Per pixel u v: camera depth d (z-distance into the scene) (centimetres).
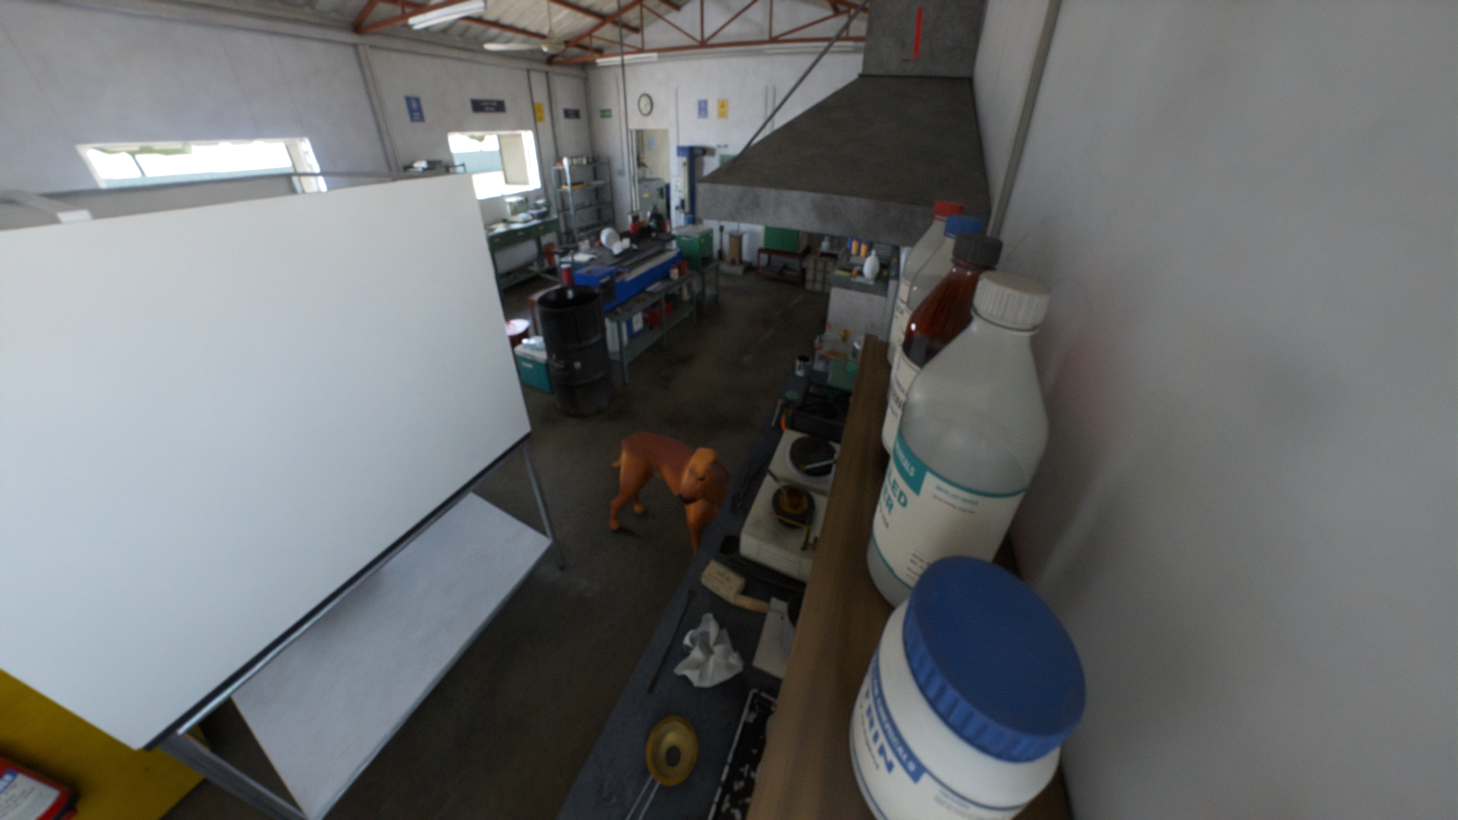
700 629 104.6
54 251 59.0
